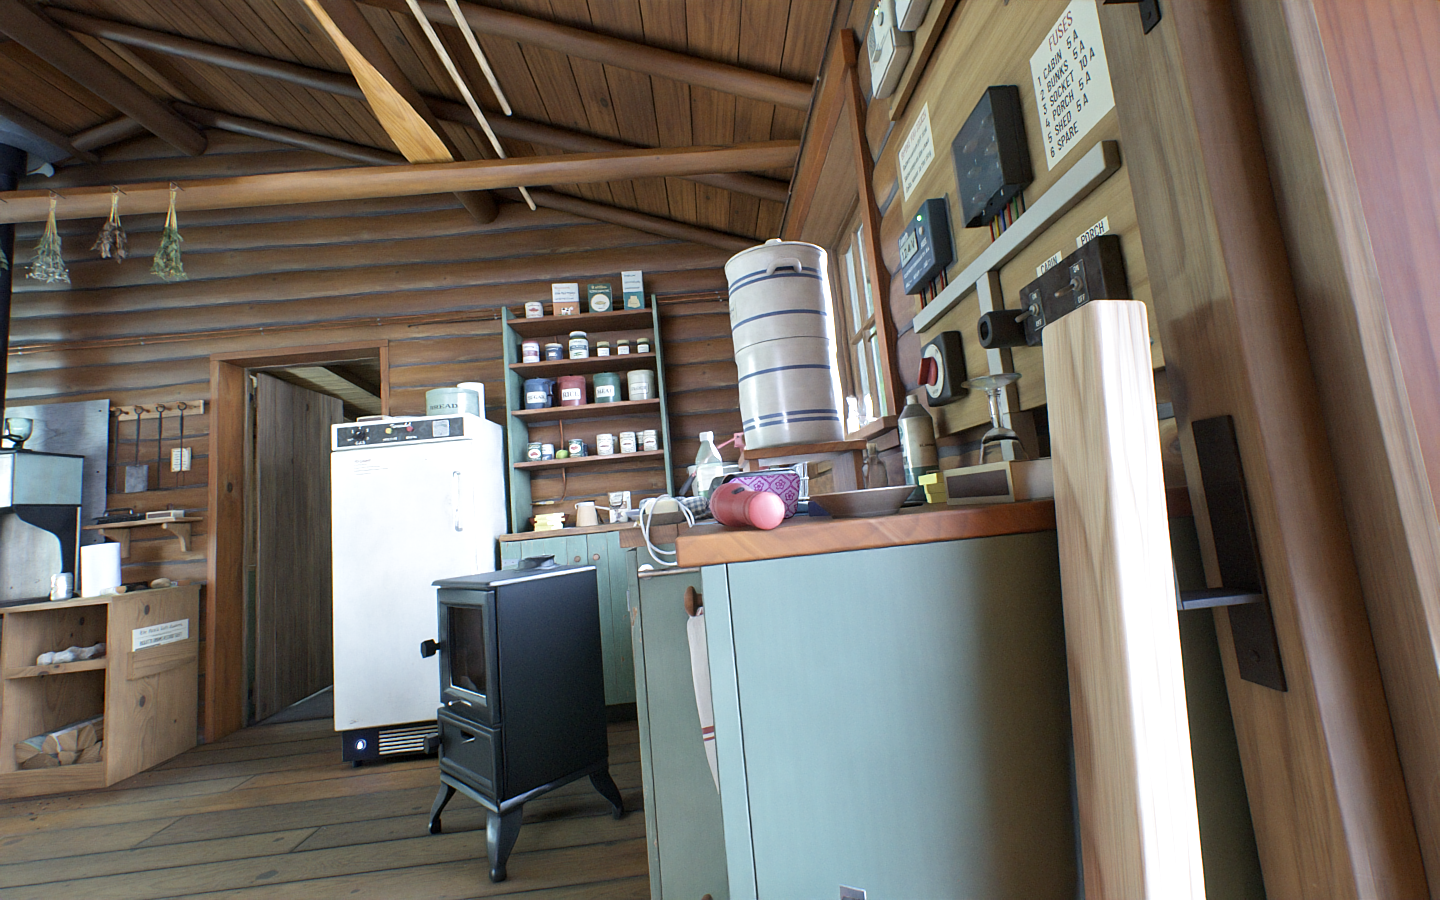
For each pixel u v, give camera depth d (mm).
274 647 3486
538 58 2320
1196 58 454
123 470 3207
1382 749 392
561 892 1525
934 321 1031
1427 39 442
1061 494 467
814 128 1783
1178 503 505
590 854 1685
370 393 5265
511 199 3494
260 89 3037
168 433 3246
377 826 1977
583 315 3127
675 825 1057
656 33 2053
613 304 3432
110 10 2668
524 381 3166
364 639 2513
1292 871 423
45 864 1941
